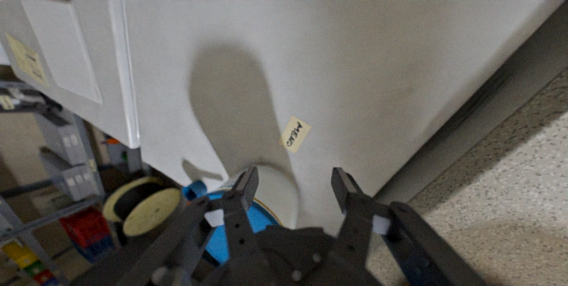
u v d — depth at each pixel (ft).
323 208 0.916
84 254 6.040
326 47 0.617
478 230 0.534
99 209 5.333
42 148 4.272
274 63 0.707
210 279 0.171
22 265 4.062
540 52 0.485
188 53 0.838
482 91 0.607
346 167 0.774
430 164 0.668
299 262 0.183
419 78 0.557
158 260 0.189
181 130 1.083
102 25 0.972
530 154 0.420
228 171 1.076
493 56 0.479
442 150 0.646
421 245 0.193
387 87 0.598
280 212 0.645
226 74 0.808
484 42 0.475
